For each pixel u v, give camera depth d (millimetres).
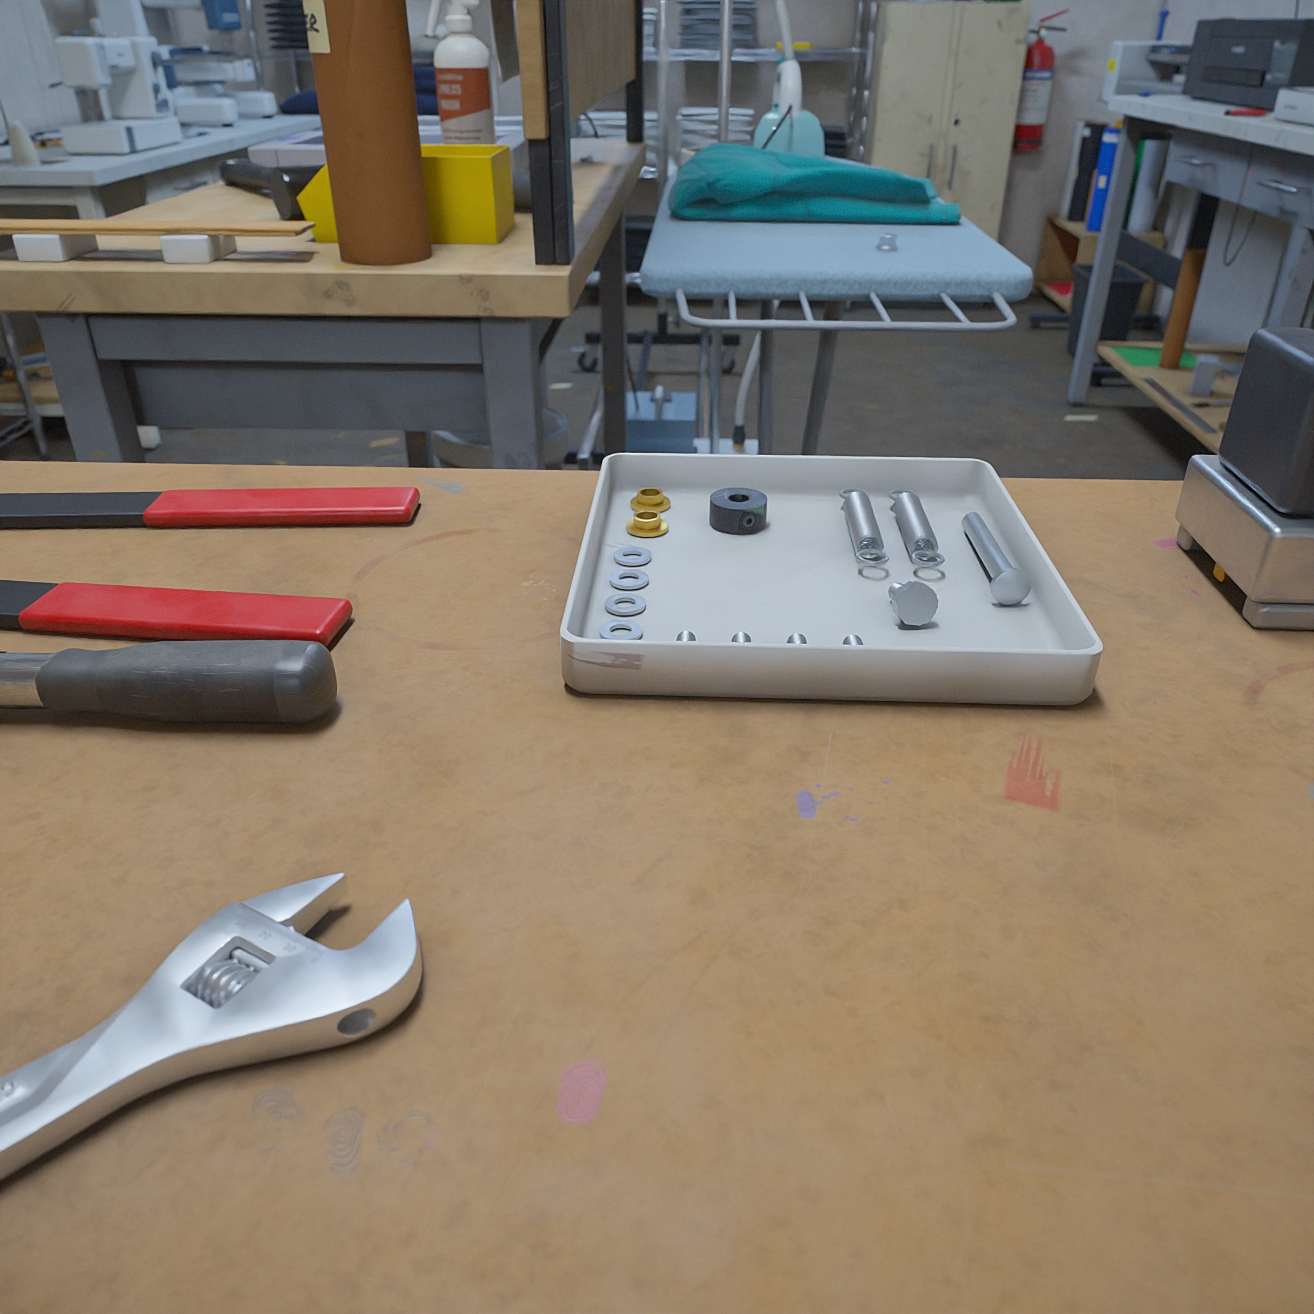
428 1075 258
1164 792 353
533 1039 267
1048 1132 245
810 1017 273
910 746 376
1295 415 422
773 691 397
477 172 975
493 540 526
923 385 3694
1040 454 3102
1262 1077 258
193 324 965
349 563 503
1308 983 283
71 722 389
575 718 391
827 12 4458
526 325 946
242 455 3094
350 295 911
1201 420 2737
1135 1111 250
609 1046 266
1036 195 4776
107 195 3054
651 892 313
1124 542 524
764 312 1653
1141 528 538
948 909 307
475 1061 262
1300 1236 224
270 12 4189
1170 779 360
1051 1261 219
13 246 3569
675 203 1245
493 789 355
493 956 291
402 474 603
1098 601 470
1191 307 3054
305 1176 236
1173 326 3090
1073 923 302
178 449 3137
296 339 967
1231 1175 236
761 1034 269
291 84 4688
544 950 293
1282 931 299
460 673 418
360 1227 226
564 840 333
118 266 915
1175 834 335
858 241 1139
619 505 556
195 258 923
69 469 609
